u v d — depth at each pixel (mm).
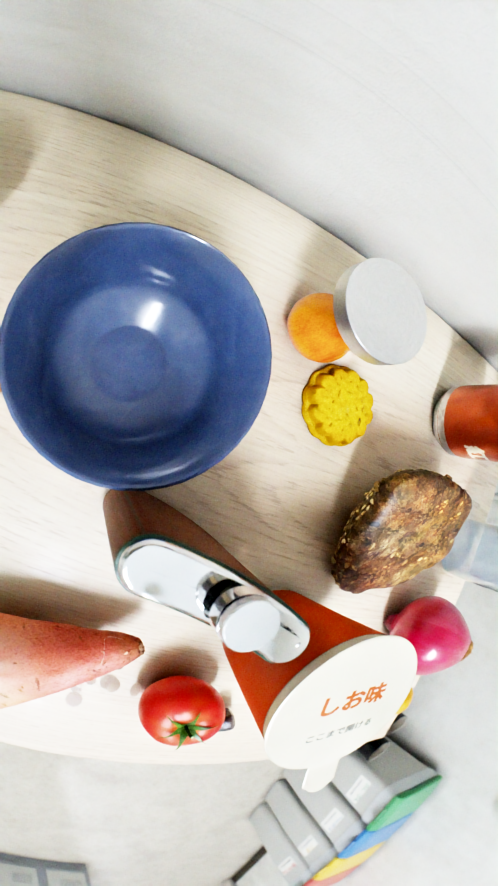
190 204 214
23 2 76
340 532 273
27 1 76
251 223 231
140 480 154
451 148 140
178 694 190
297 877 707
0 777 706
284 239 242
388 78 113
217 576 129
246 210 229
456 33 72
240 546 240
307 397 248
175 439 185
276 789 1132
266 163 207
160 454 175
